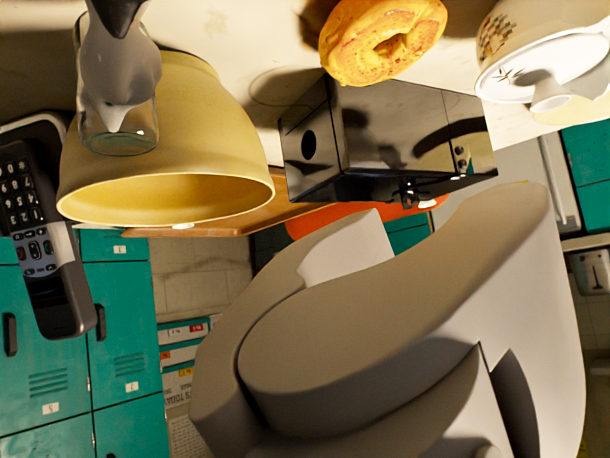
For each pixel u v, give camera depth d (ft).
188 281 8.250
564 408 0.385
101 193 1.183
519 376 0.340
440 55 1.221
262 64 1.132
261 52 1.077
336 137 1.191
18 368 4.625
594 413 6.370
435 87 1.424
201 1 0.866
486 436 0.273
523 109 1.744
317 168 1.274
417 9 0.868
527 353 0.335
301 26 0.997
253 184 1.244
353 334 0.290
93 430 5.102
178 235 2.985
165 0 0.847
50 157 1.195
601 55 0.950
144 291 5.942
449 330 0.273
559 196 4.919
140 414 5.531
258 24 0.966
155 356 5.860
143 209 1.283
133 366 5.586
